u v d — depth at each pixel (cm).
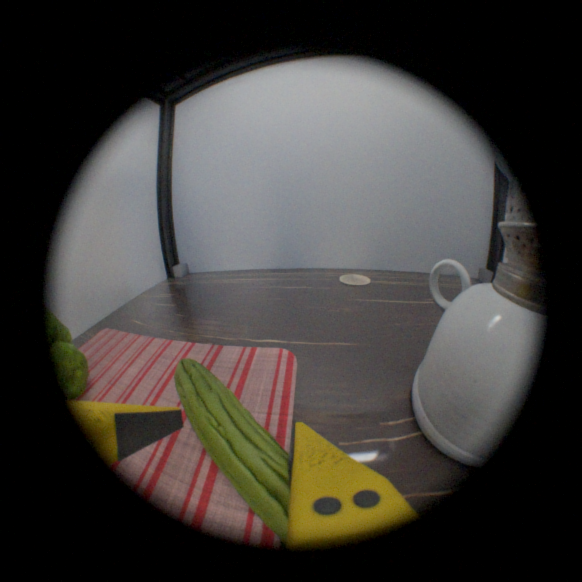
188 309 27.8
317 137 30.1
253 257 45.8
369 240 39.0
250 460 5.2
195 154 34.7
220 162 35.7
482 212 26.6
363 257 41.0
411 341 17.1
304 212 39.1
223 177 37.6
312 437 5.3
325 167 33.5
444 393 6.6
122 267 31.0
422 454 6.2
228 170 36.6
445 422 5.9
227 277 42.6
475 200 26.1
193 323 23.5
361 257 41.1
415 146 25.4
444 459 5.2
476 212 27.4
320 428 10.0
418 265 38.6
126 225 29.8
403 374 13.3
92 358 13.3
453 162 23.8
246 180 37.5
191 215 43.3
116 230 26.9
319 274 39.8
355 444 8.4
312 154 32.5
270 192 38.2
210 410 7.5
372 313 23.4
